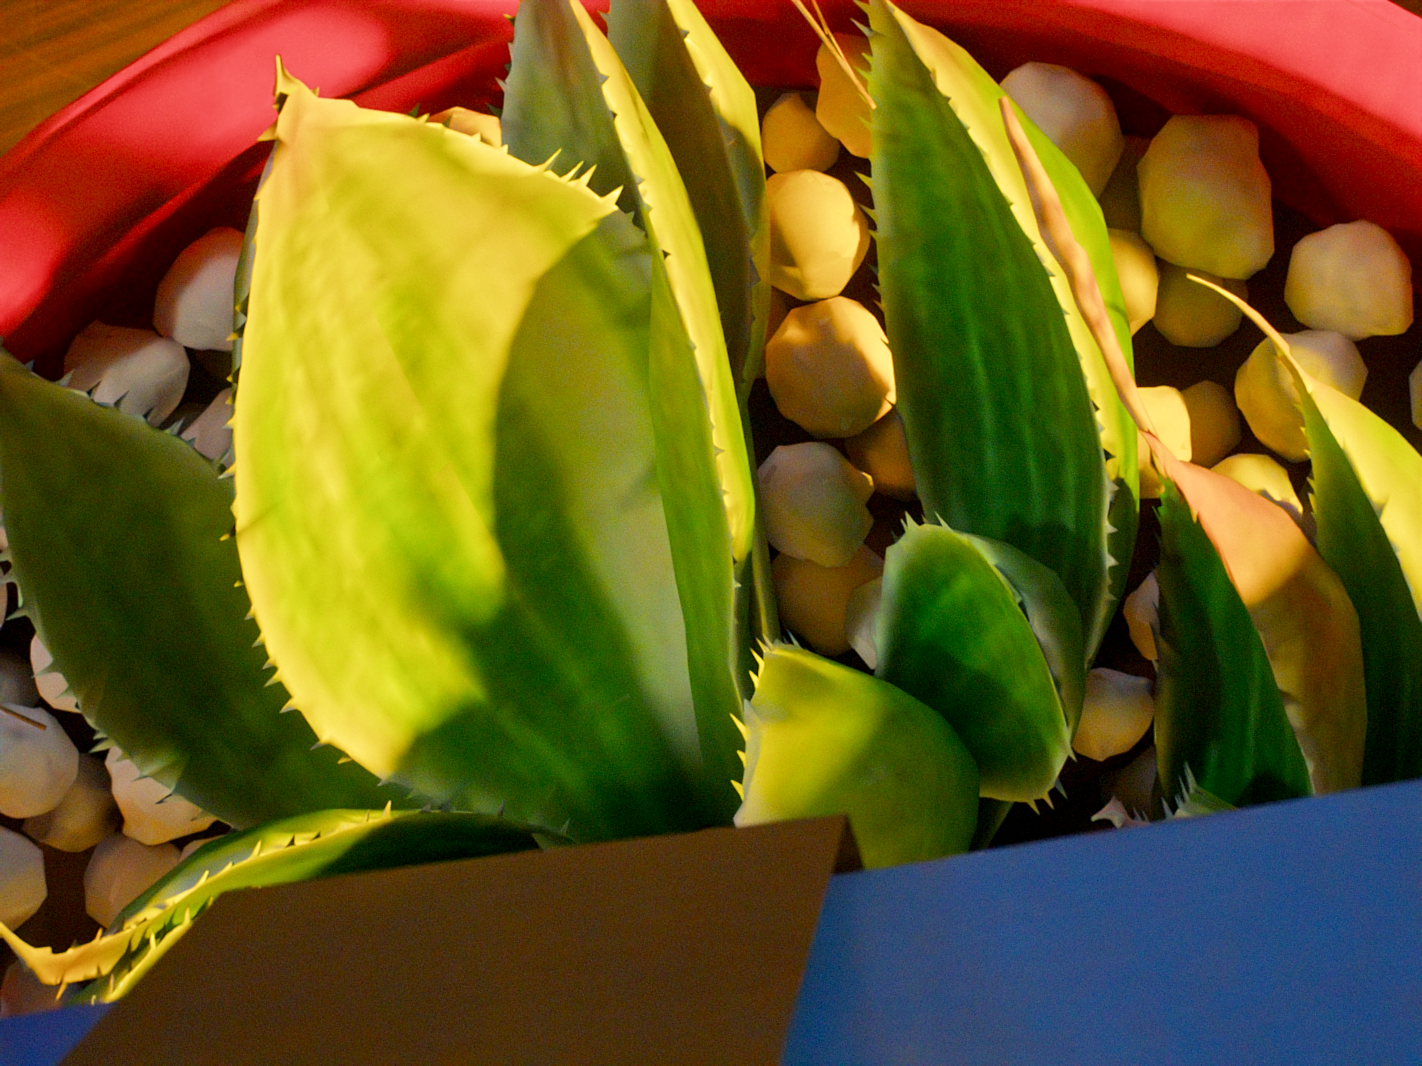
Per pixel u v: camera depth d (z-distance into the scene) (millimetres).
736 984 51
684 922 55
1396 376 152
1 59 557
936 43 125
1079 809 152
